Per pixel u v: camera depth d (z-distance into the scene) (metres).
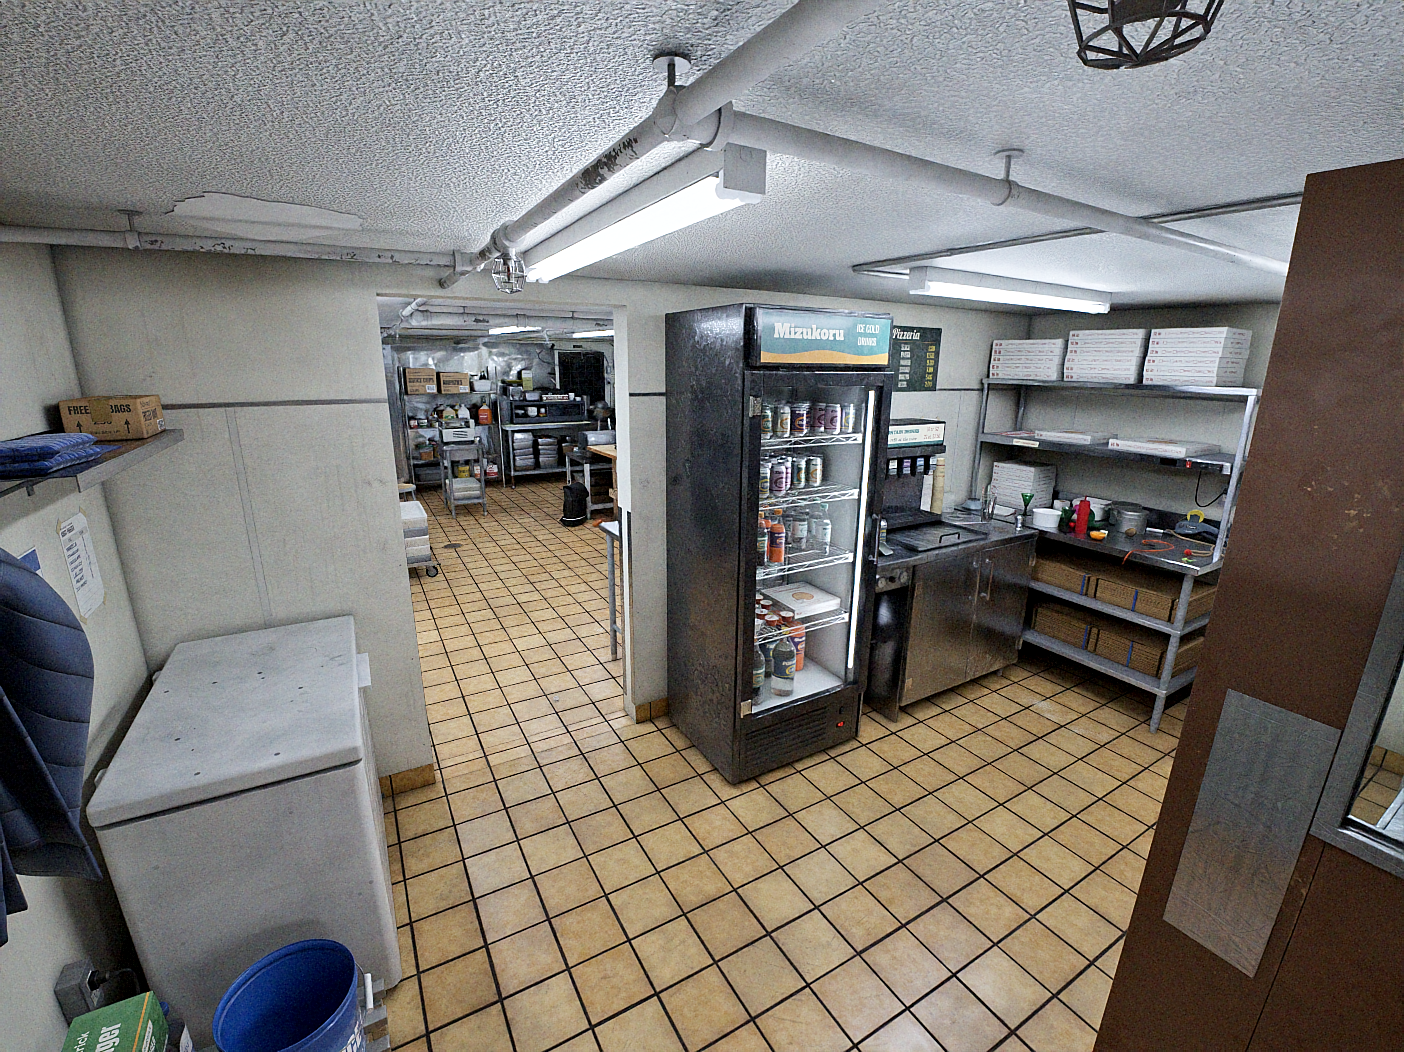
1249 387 2.838
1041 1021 1.659
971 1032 1.634
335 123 0.856
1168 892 0.901
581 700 3.292
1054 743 2.936
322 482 2.155
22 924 1.136
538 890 2.093
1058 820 2.429
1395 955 0.681
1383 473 0.653
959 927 1.957
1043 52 0.642
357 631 2.327
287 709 1.633
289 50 0.647
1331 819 0.721
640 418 2.718
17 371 1.422
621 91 0.761
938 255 1.796
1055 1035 1.621
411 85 0.740
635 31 0.619
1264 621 0.765
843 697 2.772
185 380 1.896
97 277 1.735
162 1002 1.272
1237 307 2.996
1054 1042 1.603
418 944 1.877
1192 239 1.270
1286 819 0.764
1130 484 3.543
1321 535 0.706
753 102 0.791
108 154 0.956
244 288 1.919
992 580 3.214
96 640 1.663
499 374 8.943
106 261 1.737
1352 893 0.712
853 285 2.635
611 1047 1.596
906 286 2.636
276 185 1.157
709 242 1.734
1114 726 3.074
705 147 0.714
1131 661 3.170
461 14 0.585
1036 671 3.640
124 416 1.607
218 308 1.897
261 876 1.453
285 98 0.769
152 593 1.974
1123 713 3.193
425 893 2.065
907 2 0.559
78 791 1.106
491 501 7.945
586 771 2.717
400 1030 1.622
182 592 2.016
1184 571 2.773
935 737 2.987
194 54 0.648
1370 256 0.639
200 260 1.847
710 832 2.367
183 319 1.859
